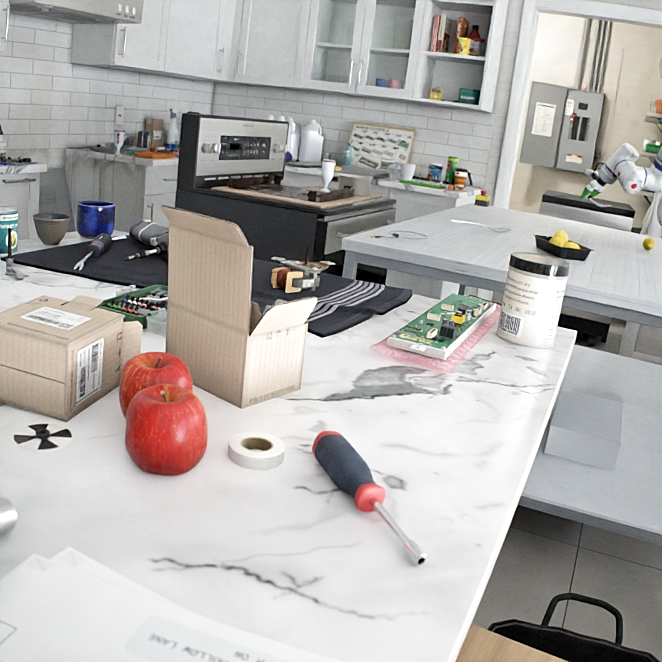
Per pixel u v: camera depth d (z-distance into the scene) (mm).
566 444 2346
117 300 1040
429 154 4507
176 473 604
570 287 1894
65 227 1425
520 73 4140
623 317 1863
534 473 2228
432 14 4080
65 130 3809
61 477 581
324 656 415
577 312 4587
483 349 1086
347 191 2826
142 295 1097
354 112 4649
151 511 553
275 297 1208
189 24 4097
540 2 3987
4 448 612
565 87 6398
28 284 1129
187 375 689
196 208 2677
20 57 3370
